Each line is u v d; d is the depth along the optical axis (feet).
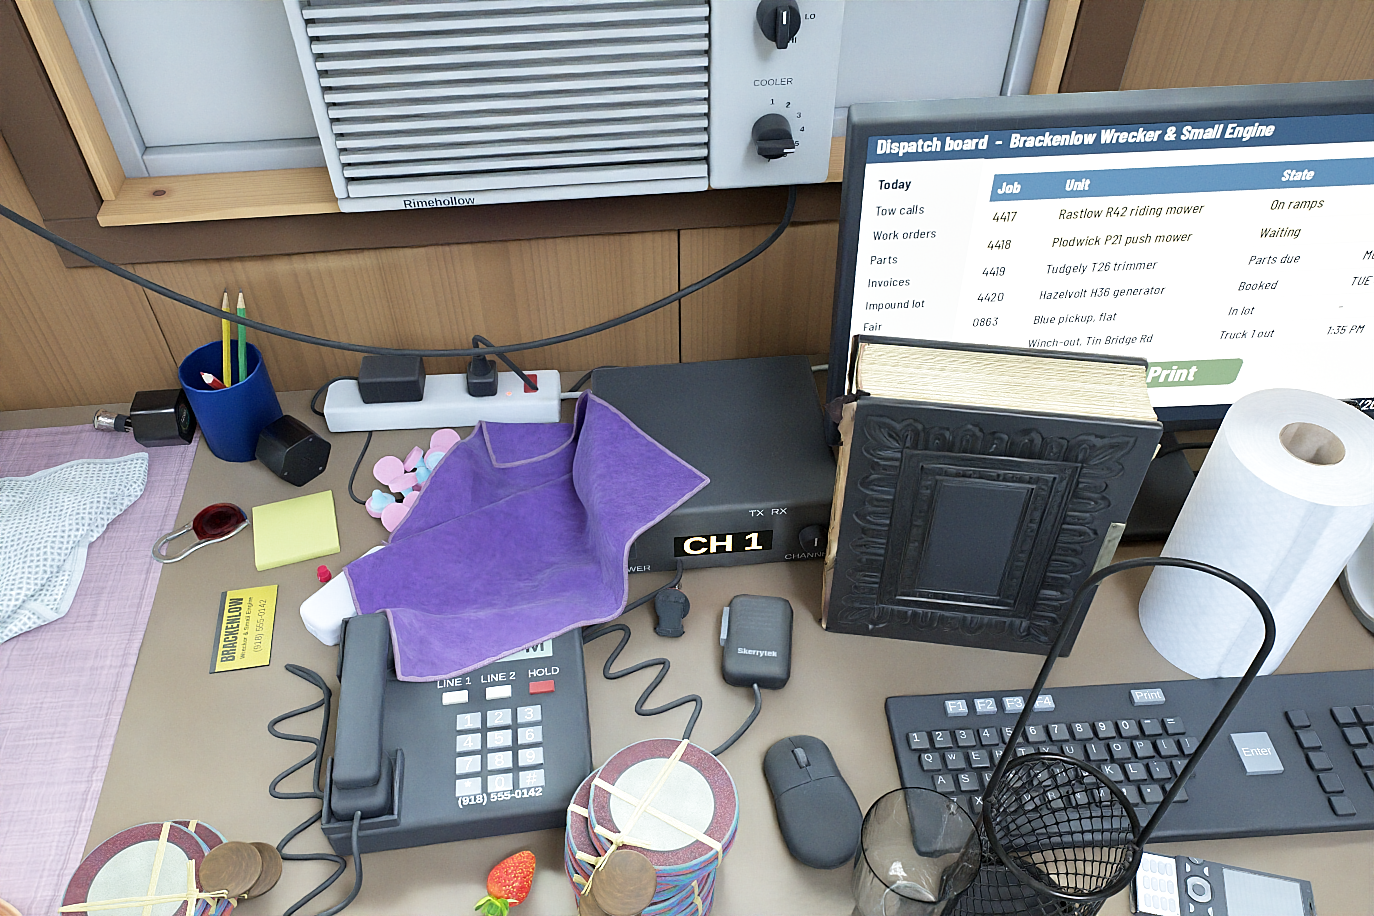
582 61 2.994
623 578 3.150
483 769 2.825
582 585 3.305
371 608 3.246
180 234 3.495
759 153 3.104
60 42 3.128
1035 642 3.163
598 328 3.667
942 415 2.603
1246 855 2.788
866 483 2.796
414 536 3.380
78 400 3.979
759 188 3.575
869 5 3.386
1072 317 3.013
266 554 3.458
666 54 3.086
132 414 3.696
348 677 2.849
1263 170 2.701
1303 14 3.367
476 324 3.906
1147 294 2.964
